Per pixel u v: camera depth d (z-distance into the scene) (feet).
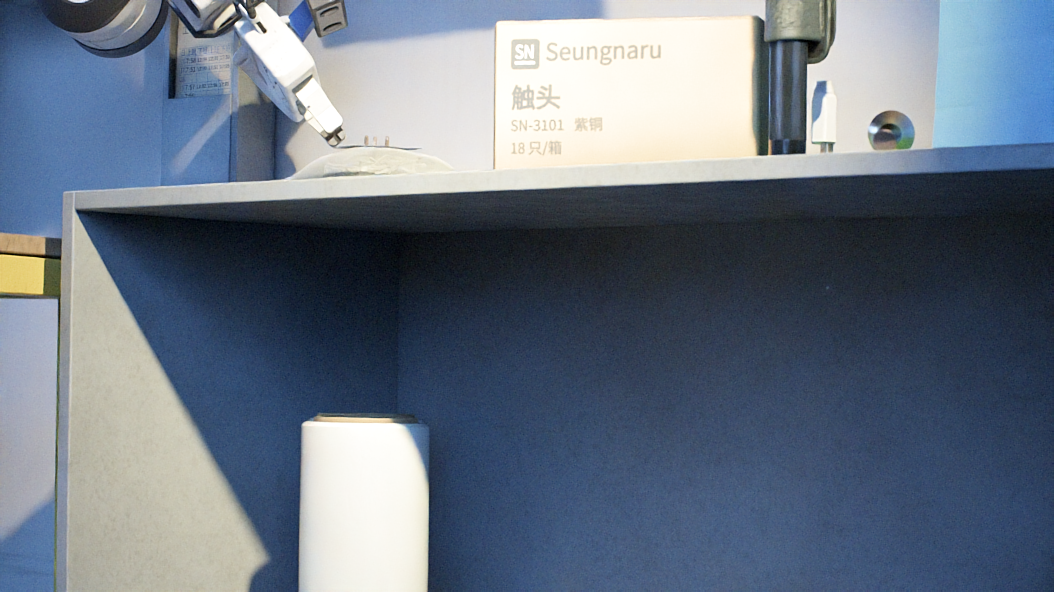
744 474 7.306
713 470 7.376
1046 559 6.681
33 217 9.415
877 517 7.019
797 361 7.208
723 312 7.376
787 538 7.204
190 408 7.538
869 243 7.072
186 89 8.676
